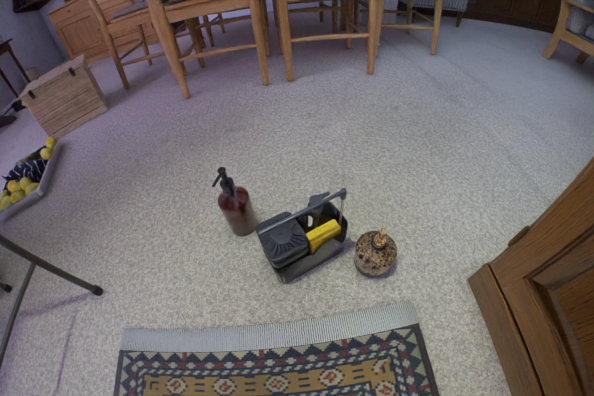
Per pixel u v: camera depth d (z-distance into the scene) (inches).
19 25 66.86
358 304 19.43
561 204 9.94
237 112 40.38
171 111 43.54
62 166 36.48
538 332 11.25
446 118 35.69
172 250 24.01
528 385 11.35
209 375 16.17
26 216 28.98
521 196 24.74
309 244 19.28
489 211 23.93
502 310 14.75
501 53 58.67
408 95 40.75
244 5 35.91
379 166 29.58
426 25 76.51
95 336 18.07
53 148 37.39
